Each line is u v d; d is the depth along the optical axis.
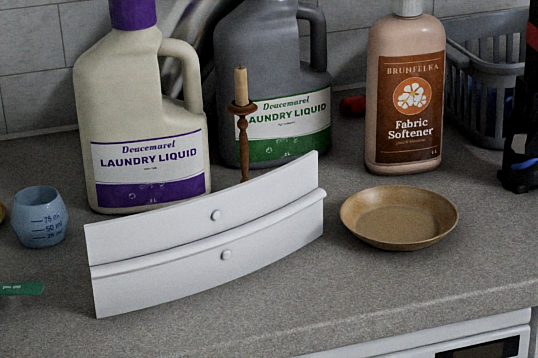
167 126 1.312
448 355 1.229
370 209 1.345
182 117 1.326
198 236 1.174
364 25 1.674
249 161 1.453
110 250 1.132
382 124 1.395
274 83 1.407
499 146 1.488
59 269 1.249
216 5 1.425
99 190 1.342
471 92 1.572
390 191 1.359
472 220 1.323
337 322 1.141
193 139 1.334
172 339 1.119
